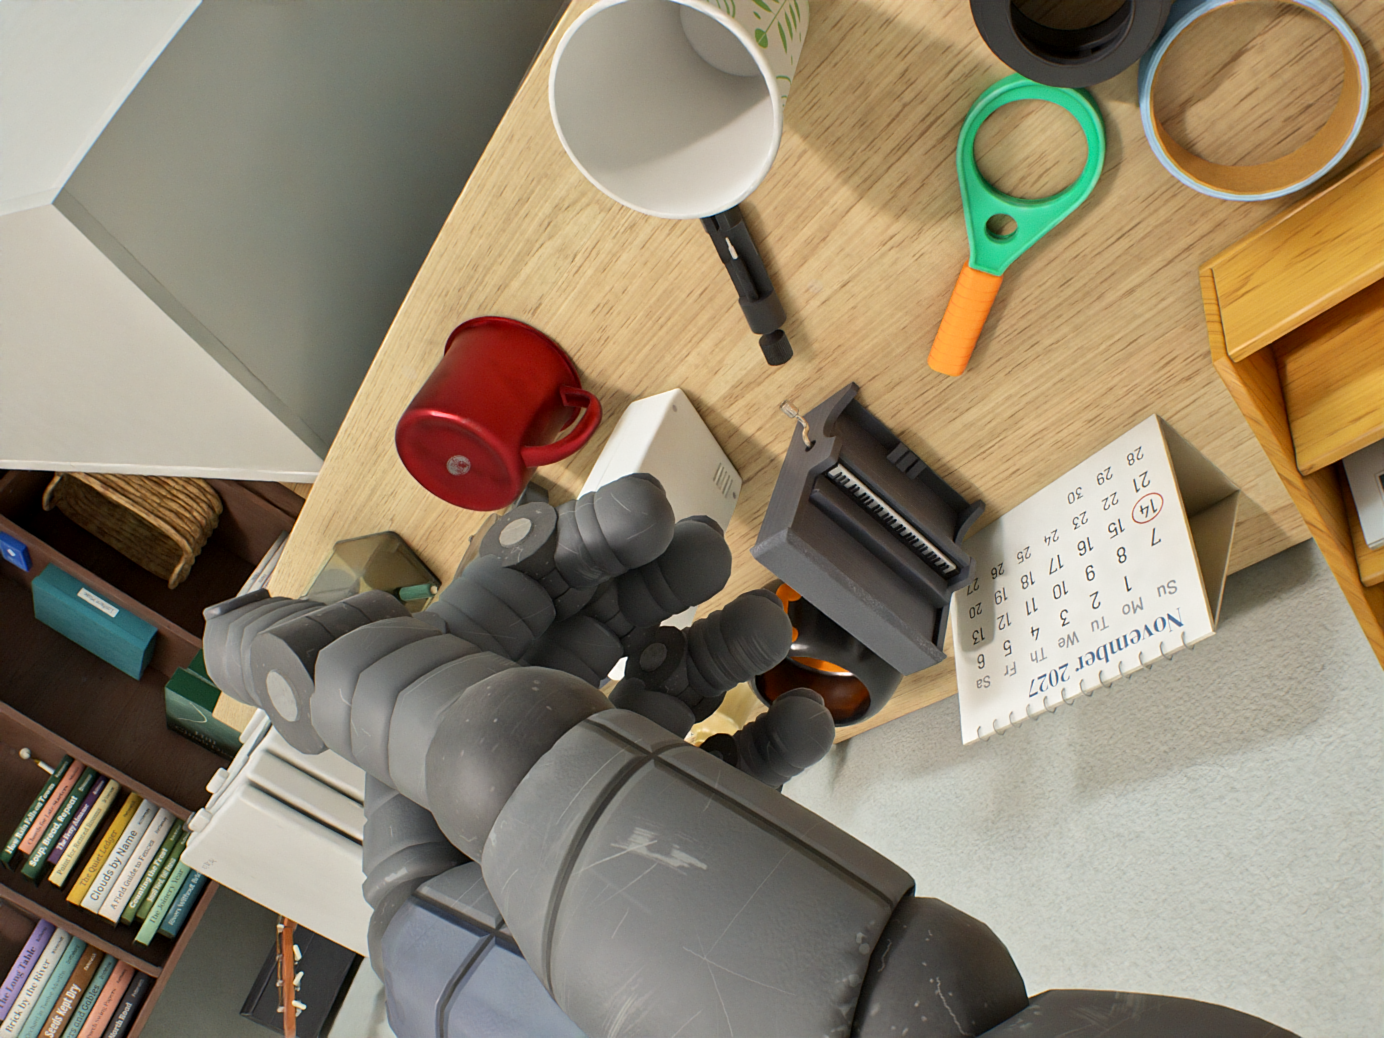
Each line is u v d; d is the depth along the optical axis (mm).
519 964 89
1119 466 463
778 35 293
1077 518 480
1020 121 360
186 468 848
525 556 142
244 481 2085
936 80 357
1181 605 407
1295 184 321
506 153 436
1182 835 469
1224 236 370
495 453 491
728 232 430
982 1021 73
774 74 272
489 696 94
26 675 1889
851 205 412
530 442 505
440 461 511
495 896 89
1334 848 391
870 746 770
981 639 521
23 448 897
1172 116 339
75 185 511
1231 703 489
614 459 498
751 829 82
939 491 530
